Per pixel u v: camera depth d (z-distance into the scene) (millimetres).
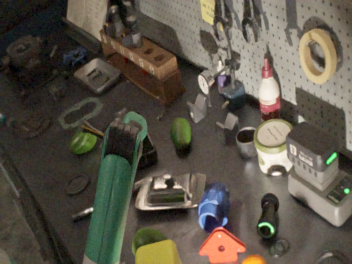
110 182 1012
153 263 1112
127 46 1921
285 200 1330
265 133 1412
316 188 1261
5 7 2449
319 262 1153
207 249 1223
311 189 1263
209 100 1601
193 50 1880
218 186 1324
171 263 1099
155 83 1901
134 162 1030
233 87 1660
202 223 1297
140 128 1198
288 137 1286
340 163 1375
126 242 1364
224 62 1729
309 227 1243
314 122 1436
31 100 2078
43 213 1568
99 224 1008
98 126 1809
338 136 1367
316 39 1229
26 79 2125
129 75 1993
